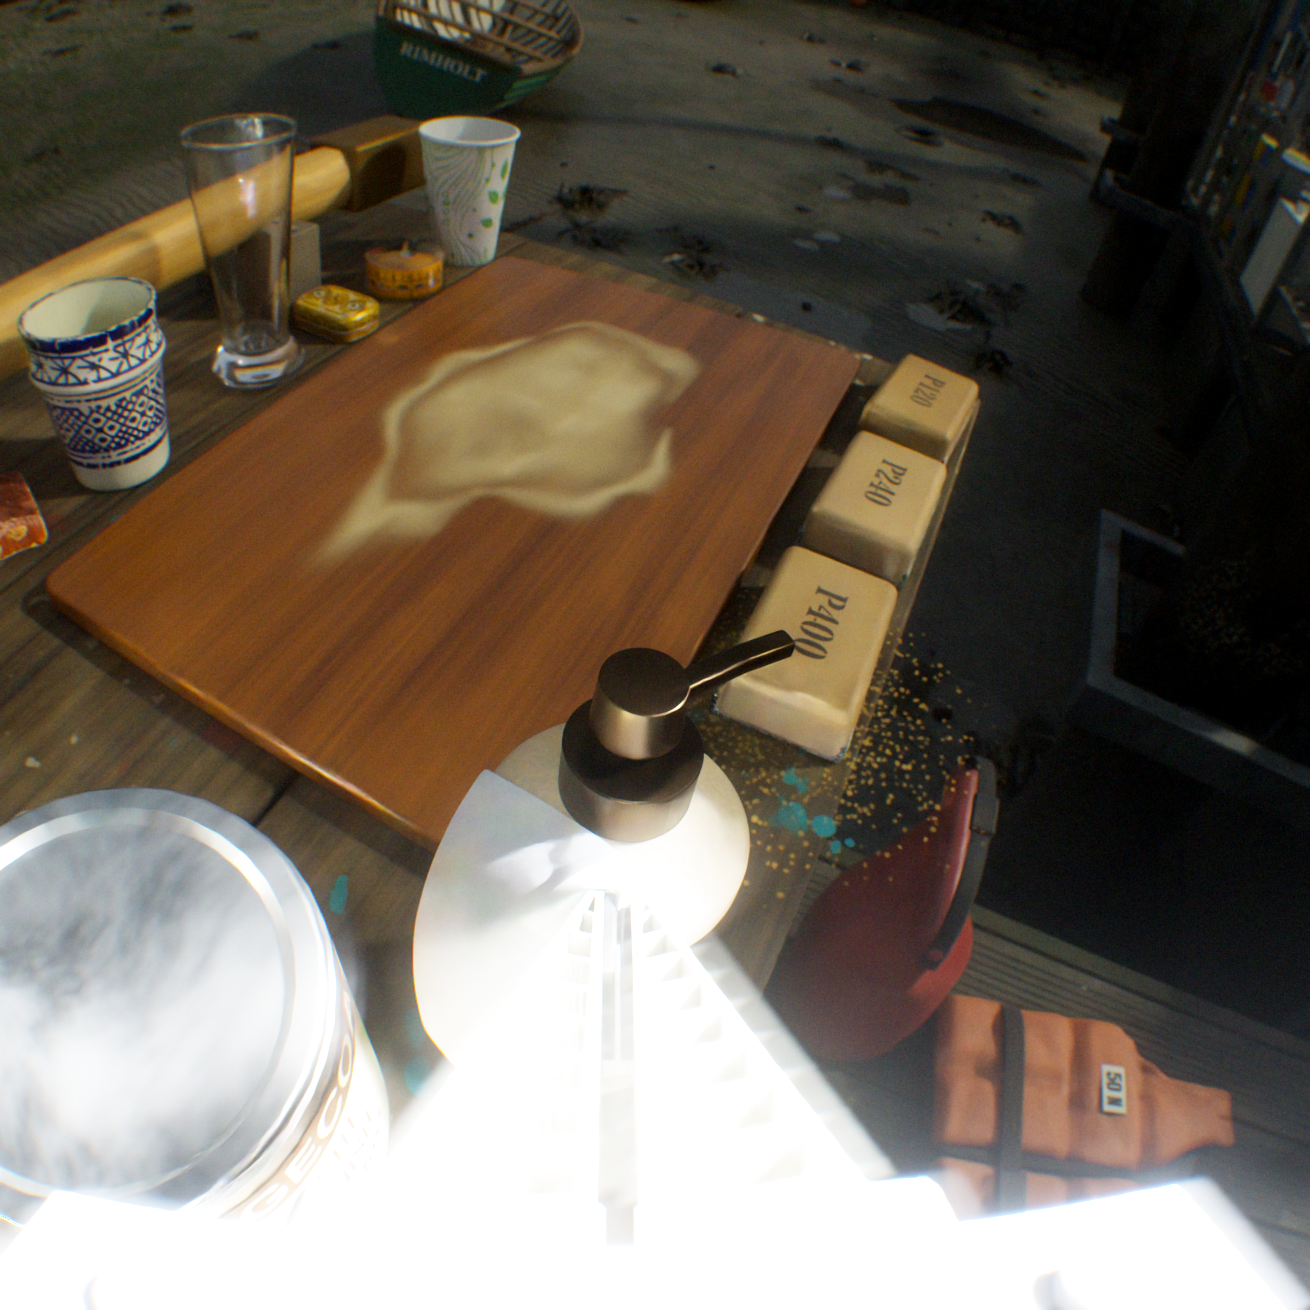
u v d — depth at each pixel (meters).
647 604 0.431
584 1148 0.085
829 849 1.330
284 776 0.349
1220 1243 0.050
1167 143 5.020
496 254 0.714
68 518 0.425
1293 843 2.026
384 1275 0.050
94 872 0.185
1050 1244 0.053
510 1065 0.106
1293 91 5.177
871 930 0.942
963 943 0.982
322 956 0.182
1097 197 8.437
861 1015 0.986
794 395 0.593
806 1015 1.060
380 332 0.570
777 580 0.432
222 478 0.445
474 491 0.468
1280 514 1.541
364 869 0.328
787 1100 0.095
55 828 0.188
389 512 0.444
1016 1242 0.054
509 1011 0.116
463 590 0.417
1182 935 2.430
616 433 0.526
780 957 1.196
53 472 0.448
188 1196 0.142
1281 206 3.861
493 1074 0.107
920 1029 1.150
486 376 0.549
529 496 0.471
